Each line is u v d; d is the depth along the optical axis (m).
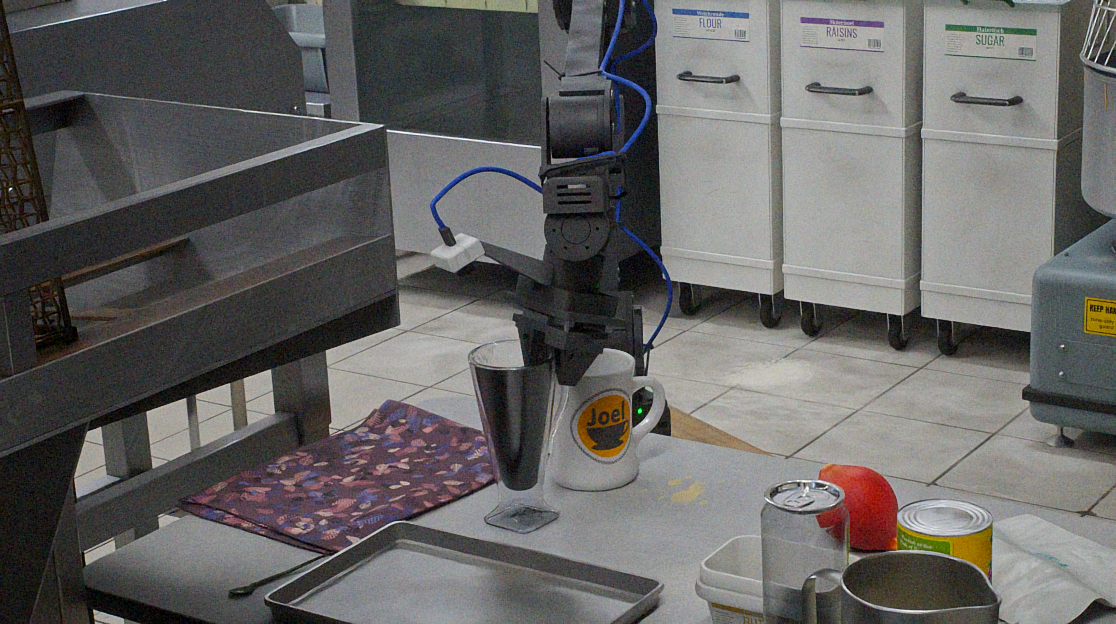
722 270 4.814
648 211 5.006
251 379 4.656
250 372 1.621
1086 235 4.477
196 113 1.576
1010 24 4.248
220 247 1.602
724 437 2.449
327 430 2.269
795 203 4.638
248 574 1.862
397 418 2.191
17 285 1.215
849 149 4.524
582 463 2.002
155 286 1.617
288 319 1.416
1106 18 4.023
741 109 4.665
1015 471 3.936
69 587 1.802
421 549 1.890
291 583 1.795
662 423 2.390
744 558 1.733
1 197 1.260
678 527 1.918
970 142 4.368
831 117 4.527
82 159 1.663
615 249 2.325
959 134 4.376
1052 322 3.937
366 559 1.873
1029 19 4.222
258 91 2.101
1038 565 1.747
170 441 4.298
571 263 1.884
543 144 1.870
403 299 5.201
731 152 4.712
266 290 1.394
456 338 4.877
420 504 1.976
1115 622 1.695
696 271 4.856
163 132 1.602
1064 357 3.941
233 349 1.375
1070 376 3.945
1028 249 4.361
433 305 5.141
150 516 2.071
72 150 1.667
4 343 1.222
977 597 1.456
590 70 1.983
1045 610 1.690
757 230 4.729
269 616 1.776
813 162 4.583
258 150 1.550
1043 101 4.253
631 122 4.889
